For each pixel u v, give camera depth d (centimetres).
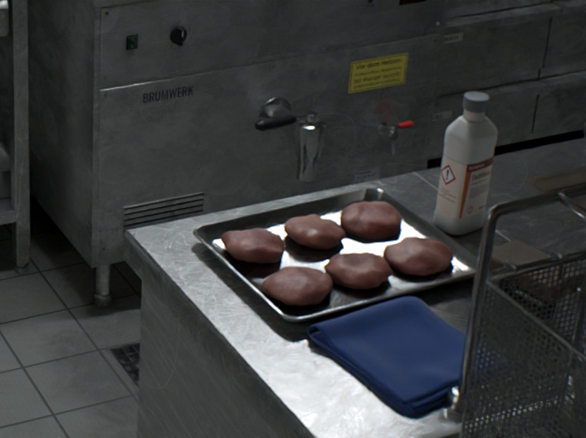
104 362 328.1
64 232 353.1
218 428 180.7
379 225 192.2
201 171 337.4
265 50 329.0
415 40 344.4
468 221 192.8
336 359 166.5
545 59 387.3
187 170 335.7
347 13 333.2
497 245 190.8
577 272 170.3
